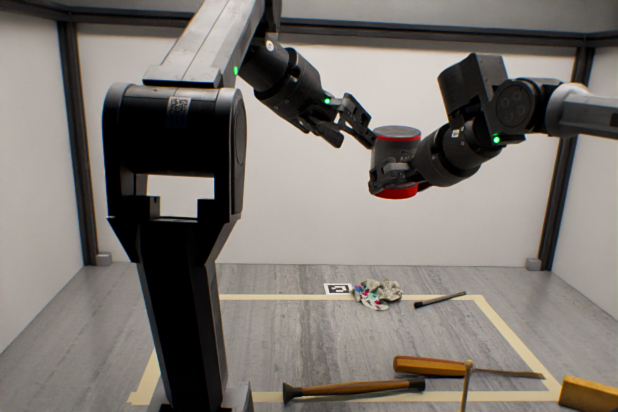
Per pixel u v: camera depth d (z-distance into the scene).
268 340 0.990
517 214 1.374
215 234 0.350
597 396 0.803
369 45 1.210
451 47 1.226
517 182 1.346
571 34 1.209
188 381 0.425
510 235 1.392
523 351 0.992
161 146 0.344
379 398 0.832
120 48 1.171
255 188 1.297
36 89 1.029
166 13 1.129
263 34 0.588
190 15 1.134
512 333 1.058
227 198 0.351
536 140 1.314
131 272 1.272
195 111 0.341
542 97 0.554
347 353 0.958
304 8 1.215
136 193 0.379
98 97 1.201
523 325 1.095
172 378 0.424
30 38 1.001
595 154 1.219
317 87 0.663
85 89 1.193
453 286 1.276
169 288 0.367
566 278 1.331
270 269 1.330
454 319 1.108
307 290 1.217
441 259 1.399
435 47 1.223
